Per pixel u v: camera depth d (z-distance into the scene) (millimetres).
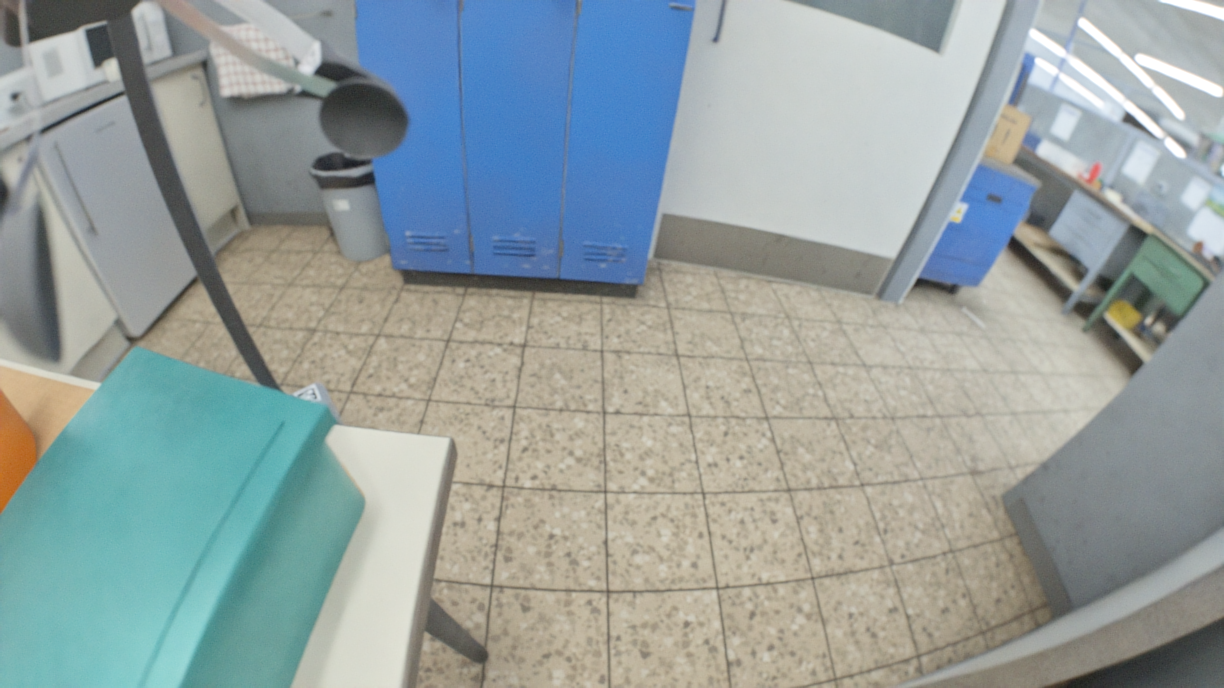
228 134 1480
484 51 974
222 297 657
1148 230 1503
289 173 1651
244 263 1571
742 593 851
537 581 845
